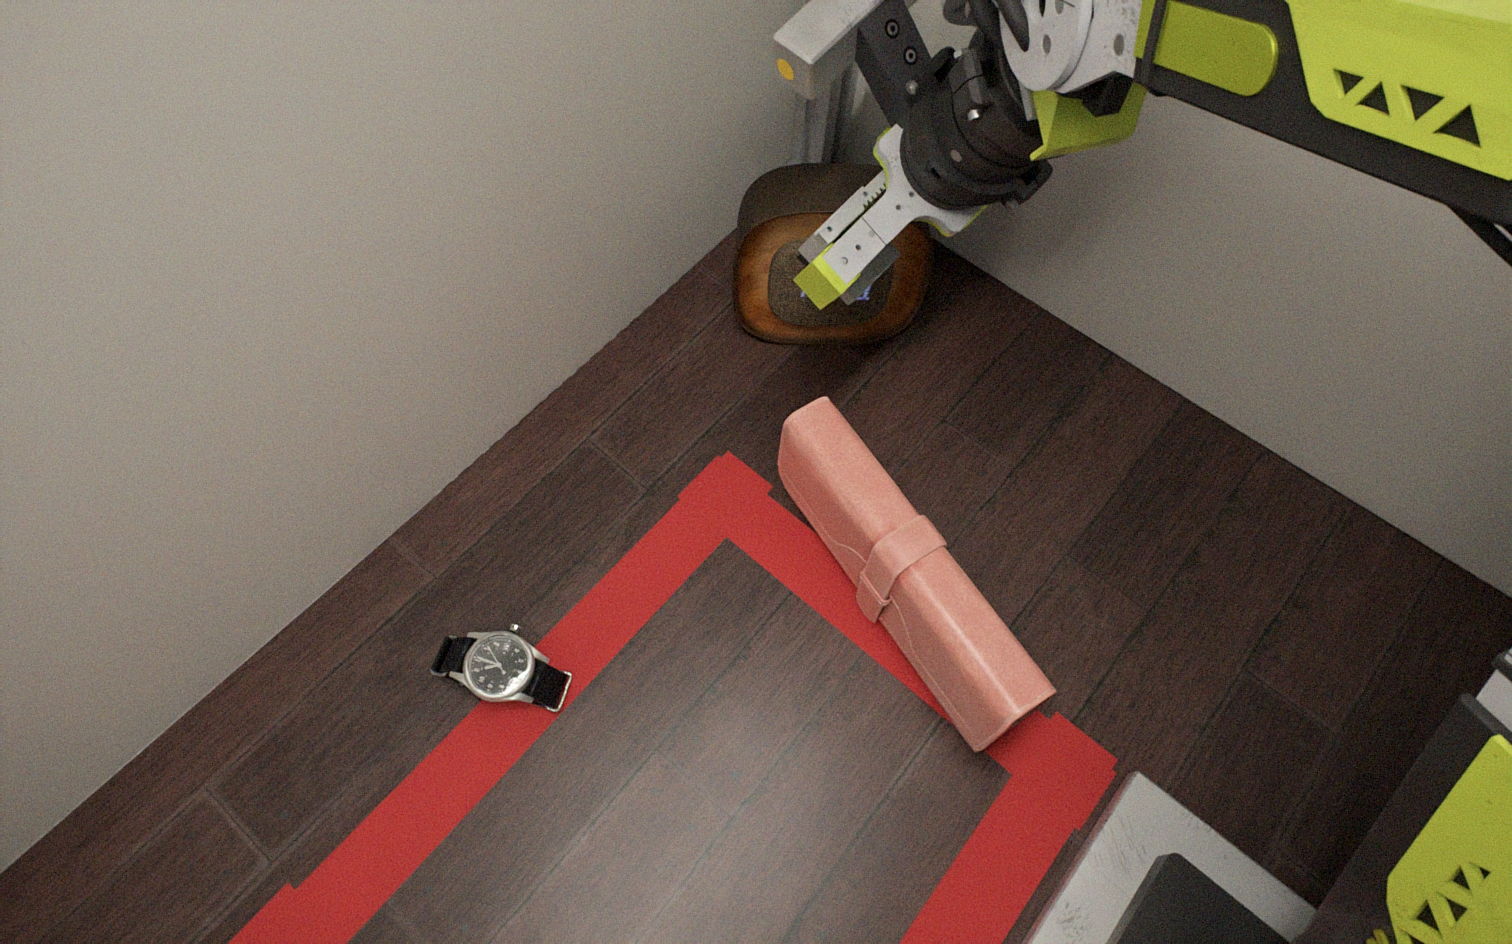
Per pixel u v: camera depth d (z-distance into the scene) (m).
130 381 0.370
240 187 0.355
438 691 0.538
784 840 0.507
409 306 0.465
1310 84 0.223
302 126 0.360
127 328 0.355
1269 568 0.583
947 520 0.592
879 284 0.589
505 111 0.437
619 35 0.467
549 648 0.550
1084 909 0.484
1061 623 0.564
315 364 0.440
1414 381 0.520
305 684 0.538
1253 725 0.541
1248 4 0.237
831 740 0.530
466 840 0.503
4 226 0.302
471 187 0.449
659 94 0.522
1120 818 0.503
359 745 0.524
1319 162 0.472
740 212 0.584
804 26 0.430
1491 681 0.222
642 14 0.472
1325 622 0.569
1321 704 0.547
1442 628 0.569
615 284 0.607
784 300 0.602
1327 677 0.554
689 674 0.545
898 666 0.550
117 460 0.388
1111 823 0.502
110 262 0.335
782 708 0.537
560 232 0.526
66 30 0.283
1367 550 0.590
